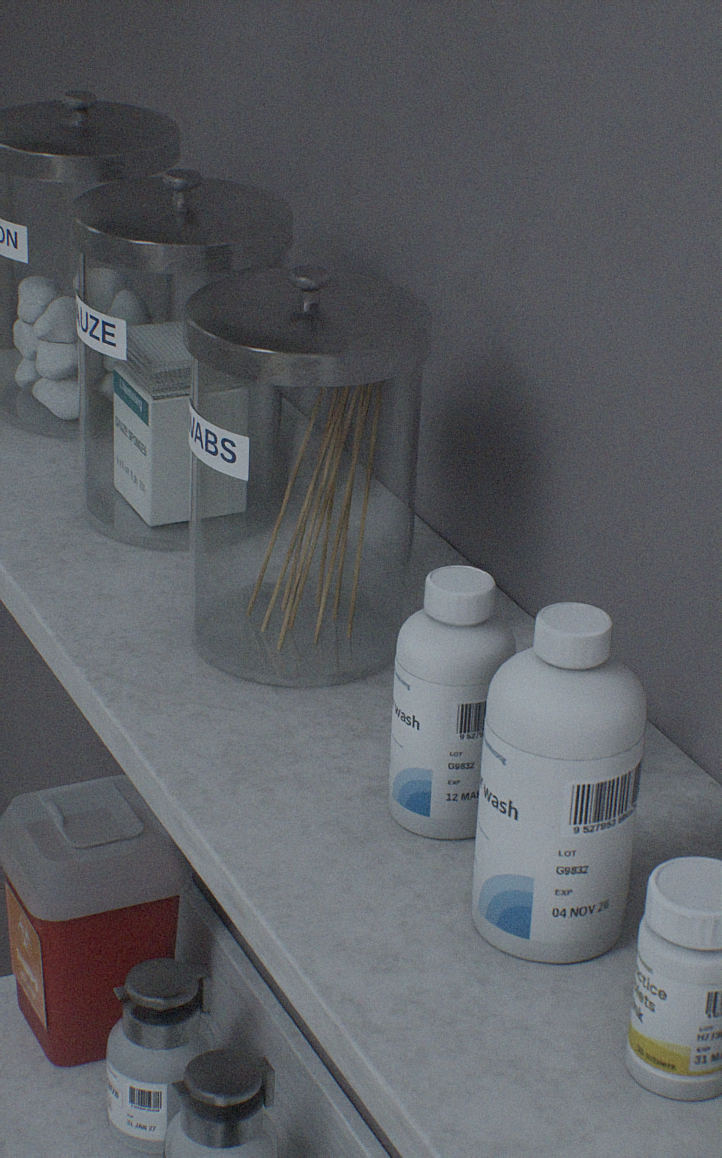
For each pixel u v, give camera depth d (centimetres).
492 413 114.2
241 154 137.6
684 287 97.1
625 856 87.3
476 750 93.5
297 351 98.6
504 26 107.3
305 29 126.9
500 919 87.9
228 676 106.7
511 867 86.6
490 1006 85.5
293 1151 150.7
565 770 84.2
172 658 108.0
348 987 86.2
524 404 111.1
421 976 87.0
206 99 141.2
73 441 129.9
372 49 119.9
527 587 113.7
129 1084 147.6
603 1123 79.9
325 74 125.5
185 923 164.6
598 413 105.0
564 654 84.0
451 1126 79.5
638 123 98.3
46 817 198.4
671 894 78.9
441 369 118.4
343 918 90.1
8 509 121.6
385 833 95.6
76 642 109.0
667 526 101.2
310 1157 149.1
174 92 145.8
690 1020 79.6
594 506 106.6
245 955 157.5
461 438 117.6
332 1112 144.4
